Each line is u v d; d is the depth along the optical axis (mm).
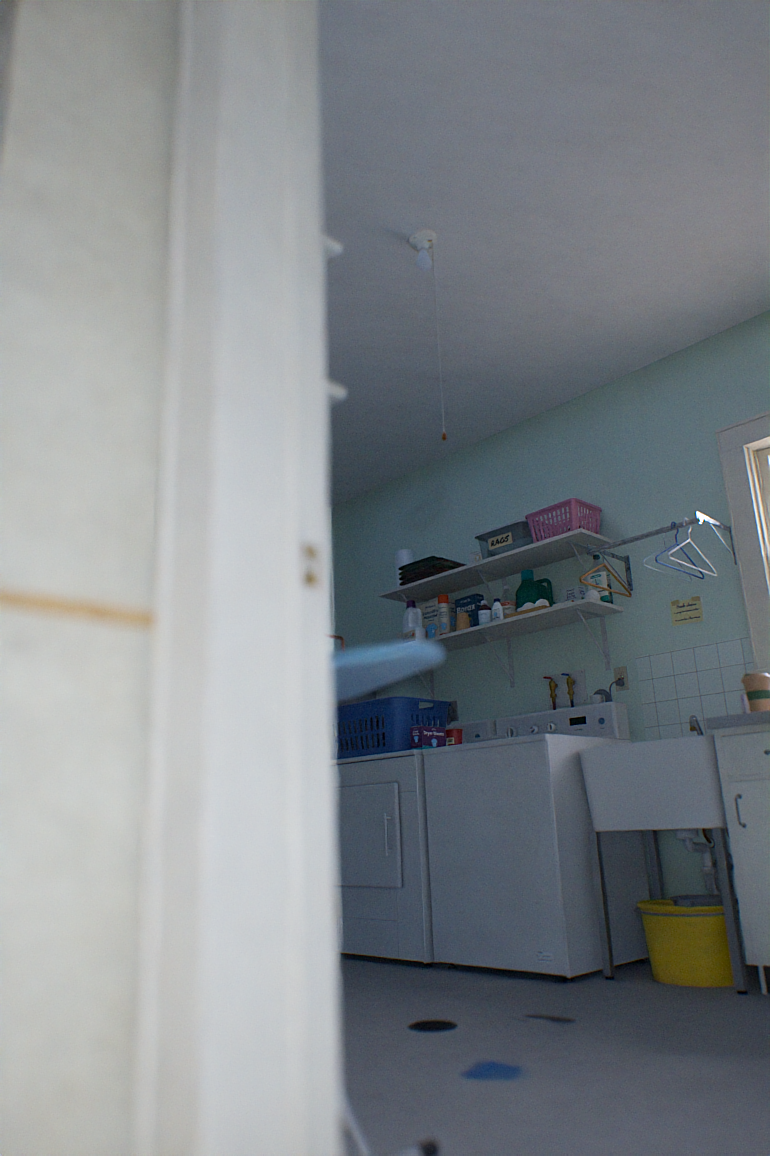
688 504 3857
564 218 3116
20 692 1033
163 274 1344
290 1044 1002
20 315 1152
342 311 3621
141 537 1204
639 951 3409
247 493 1154
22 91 1239
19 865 986
